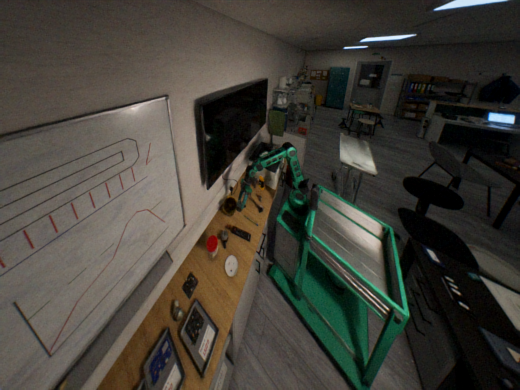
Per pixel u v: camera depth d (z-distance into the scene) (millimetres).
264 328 1038
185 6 723
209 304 738
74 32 413
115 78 509
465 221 1686
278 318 1077
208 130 873
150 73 612
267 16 1083
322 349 960
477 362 612
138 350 624
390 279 781
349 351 874
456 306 746
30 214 377
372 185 2177
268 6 875
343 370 838
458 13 1048
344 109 5358
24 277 380
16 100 346
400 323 607
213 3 814
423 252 958
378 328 1031
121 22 505
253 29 1437
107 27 474
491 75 3553
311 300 1042
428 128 3295
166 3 637
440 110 3276
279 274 1211
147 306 683
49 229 408
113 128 512
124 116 537
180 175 826
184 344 635
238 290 781
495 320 708
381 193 2047
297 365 912
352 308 1006
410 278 1022
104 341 532
